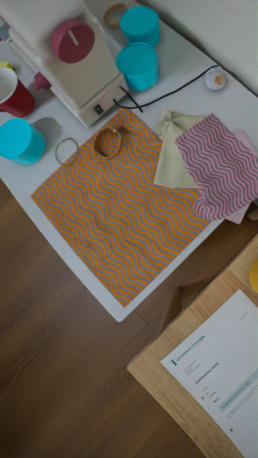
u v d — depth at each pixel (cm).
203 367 46.3
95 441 105.5
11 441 106.0
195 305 49.0
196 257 123.1
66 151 56.6
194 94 59.2
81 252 52.0
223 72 55.7
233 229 125.6
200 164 54.9
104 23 63.9
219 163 54.7
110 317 117.2
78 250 52.0
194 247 52.3
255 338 47.4
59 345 114.1
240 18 46.0
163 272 51.3
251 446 43.3
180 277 121.2
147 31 55.7
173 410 44.7
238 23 47.5
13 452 105.3
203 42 61.5
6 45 63.1
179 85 59.7
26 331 115.4
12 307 117.7
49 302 118.4
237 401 44.9
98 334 115.4
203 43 61.8
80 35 33.8
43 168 55.9
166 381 45.9
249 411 44.5
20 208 128.1
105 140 57.0
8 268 121.7
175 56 61.4
